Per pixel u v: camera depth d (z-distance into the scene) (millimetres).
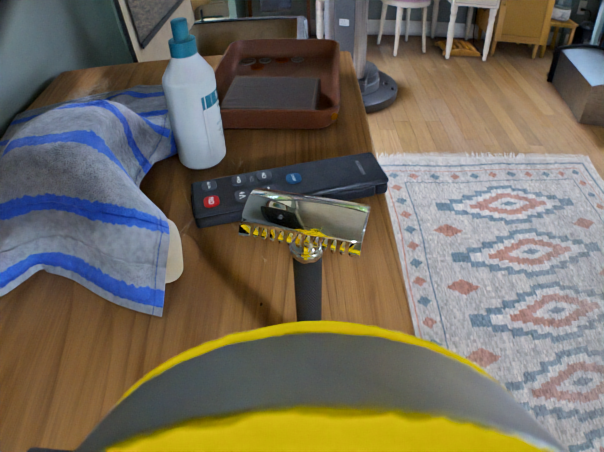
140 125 408
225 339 55
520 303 1308
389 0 2542
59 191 302
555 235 1526
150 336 293
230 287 326
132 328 298
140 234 303
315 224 184
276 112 464
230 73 593
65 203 306
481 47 2948
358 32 1982
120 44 964
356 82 577
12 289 320
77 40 755
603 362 1122
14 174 294
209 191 380
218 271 338
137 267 300
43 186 300
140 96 560
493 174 1807
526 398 1067
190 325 301
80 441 233
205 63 382
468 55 2804
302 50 632
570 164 1864
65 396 255
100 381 265
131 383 265
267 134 481
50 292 320
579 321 1238
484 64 2710
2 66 536
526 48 2990
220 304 314
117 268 305
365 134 478
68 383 262
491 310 1295
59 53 693
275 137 477
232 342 54
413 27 3042
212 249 355
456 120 2152
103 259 311
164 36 913
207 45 1239
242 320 304
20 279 324
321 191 379
